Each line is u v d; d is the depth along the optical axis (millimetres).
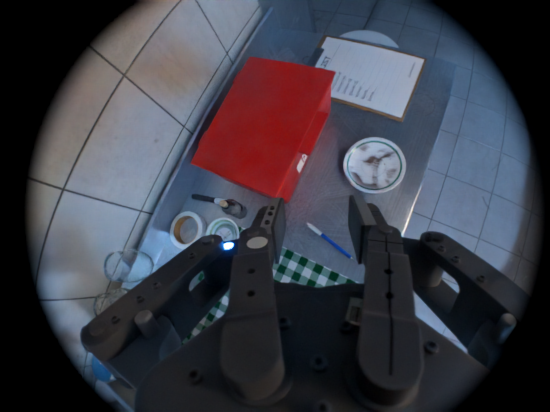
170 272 77
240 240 92
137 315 60
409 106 549
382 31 1624
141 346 59
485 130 1304
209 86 597
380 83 576
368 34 1051
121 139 441
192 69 524
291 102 477
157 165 552
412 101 550
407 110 549
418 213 1319
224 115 512
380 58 590
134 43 375
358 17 1705
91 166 405
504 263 1142
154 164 543
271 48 693
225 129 503
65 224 393
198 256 85
